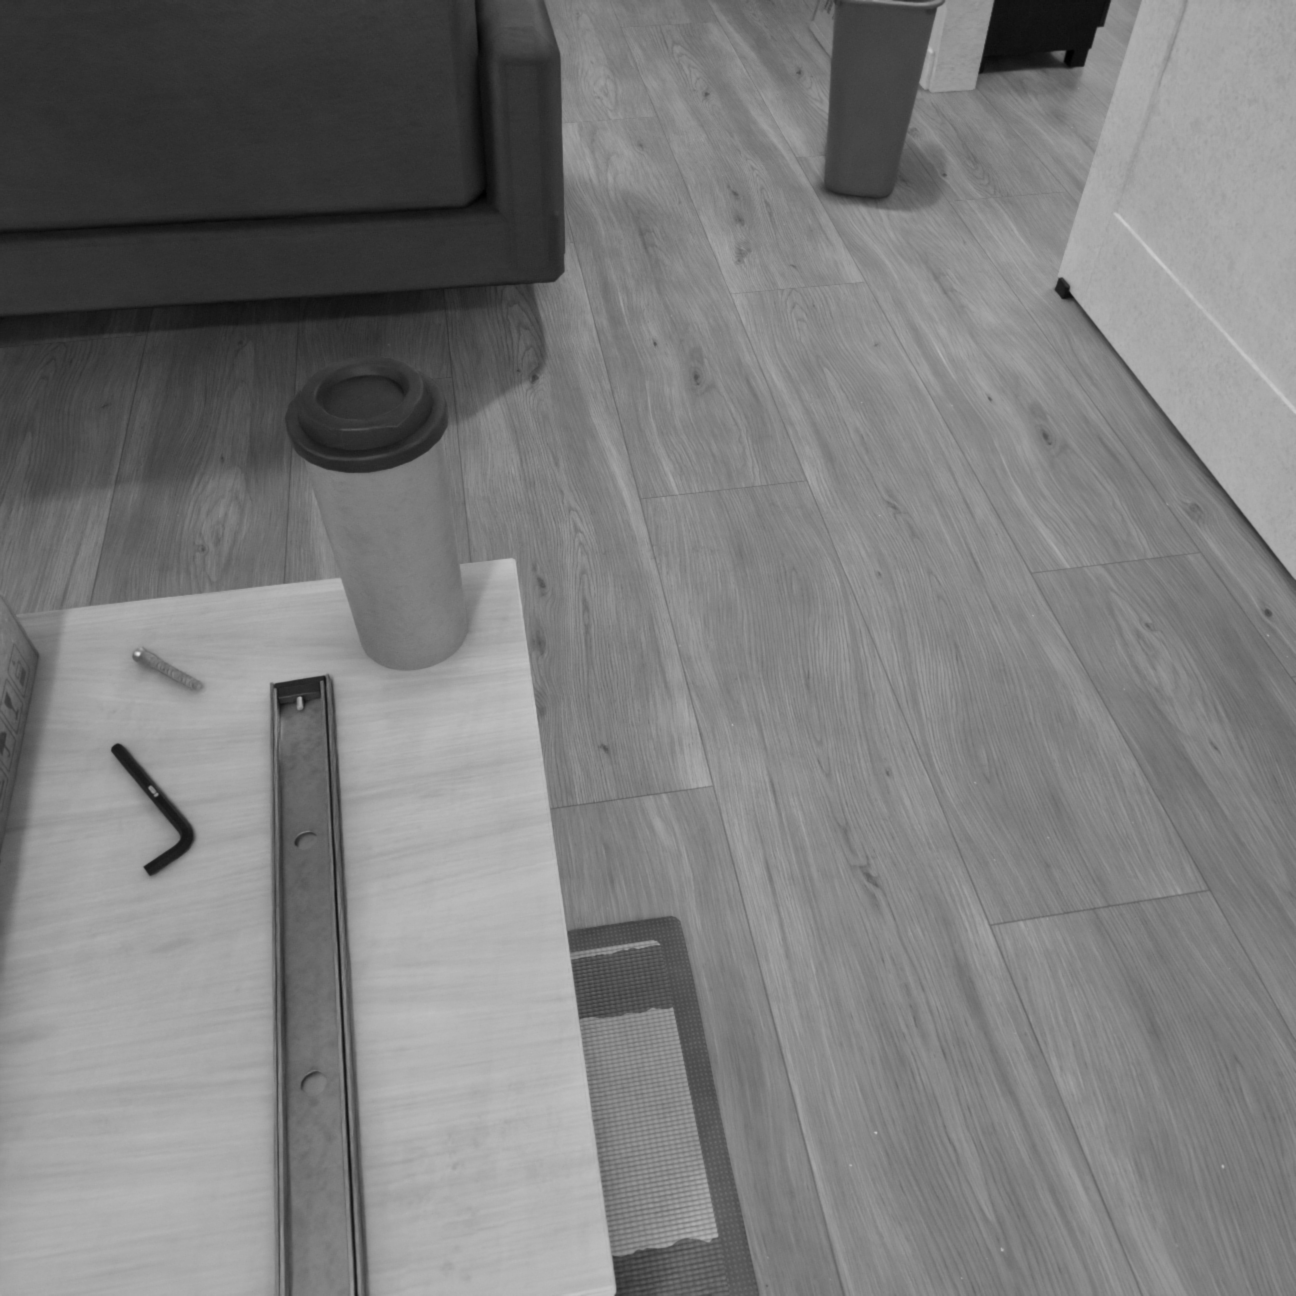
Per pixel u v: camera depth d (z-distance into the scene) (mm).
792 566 1889
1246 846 1534
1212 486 2032
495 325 2361
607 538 1931
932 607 1828
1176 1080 1322
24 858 612
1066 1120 1291
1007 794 1587
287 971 565
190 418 2145
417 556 634
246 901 595
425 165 1951
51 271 1986
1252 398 1903
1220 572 1886
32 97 1768
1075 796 1586
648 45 3351
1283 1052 1345
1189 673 1738
